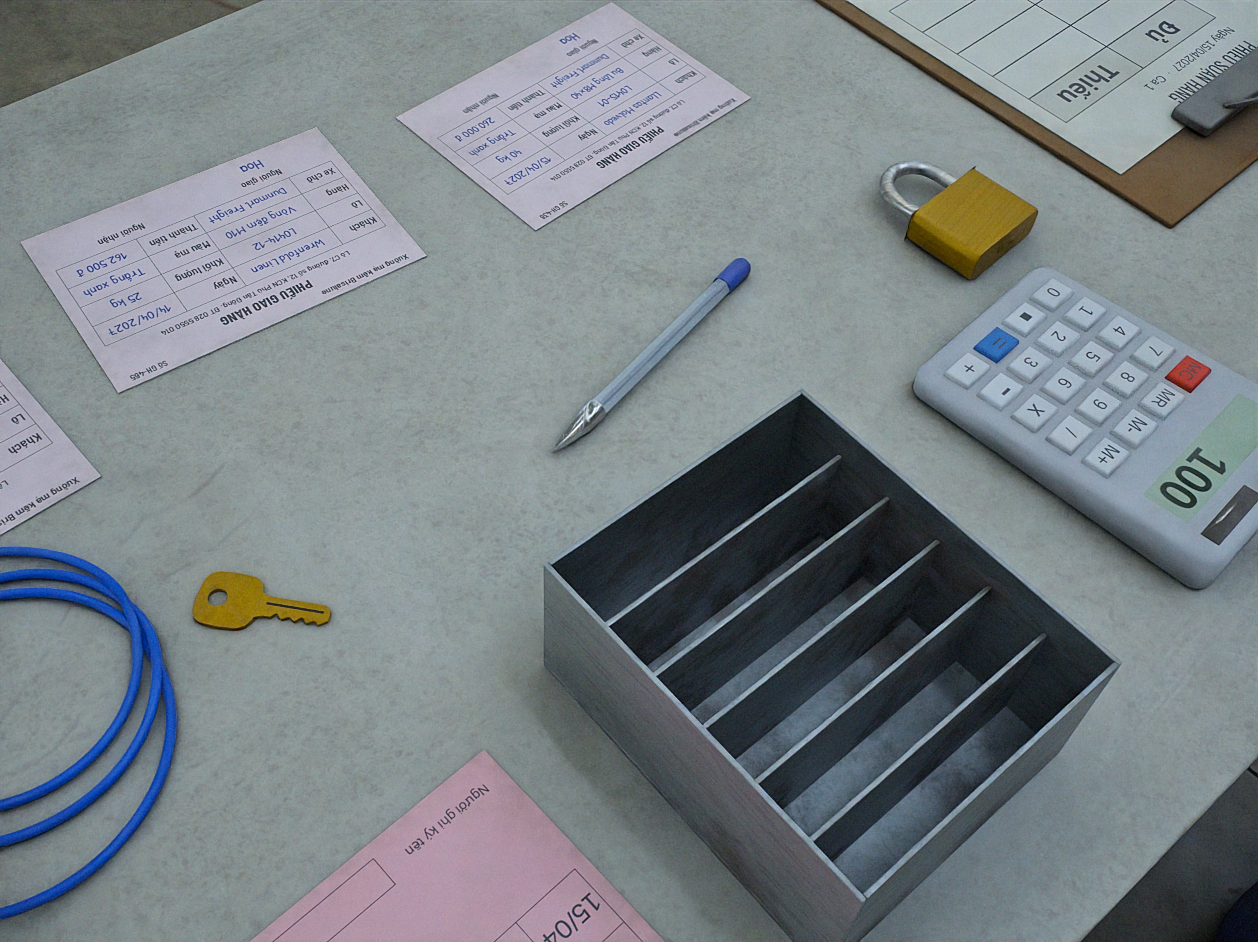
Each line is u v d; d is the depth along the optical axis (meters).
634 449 0.573
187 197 0.646
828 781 0.486
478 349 0.601
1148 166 0.690
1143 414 0.576
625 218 0.654
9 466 0.551
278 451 0.563
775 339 0.613
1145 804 0.490
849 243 0.652
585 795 0.481
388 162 0.669
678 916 0.458
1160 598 0.542
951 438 0.584
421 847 0.466
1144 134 0.703
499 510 0.551
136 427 0.566
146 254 0.623
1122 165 0.688
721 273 0.625
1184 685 0.520
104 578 0.516
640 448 0.573
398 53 0.718
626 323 0.614
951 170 0.686
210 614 0.514
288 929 0.448
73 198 0.643
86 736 0.485
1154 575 0.548
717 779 0.432
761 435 0.504
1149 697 0.516
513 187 0.662
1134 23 0.759
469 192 0.659
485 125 0.687
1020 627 0.474
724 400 0.591
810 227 0.657
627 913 0.457
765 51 0.735
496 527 0.546
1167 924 1.229
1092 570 0.548
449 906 0.455
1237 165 0.694
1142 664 0.524
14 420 0.564
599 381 0.593
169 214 0.639
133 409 0.572
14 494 0.543
